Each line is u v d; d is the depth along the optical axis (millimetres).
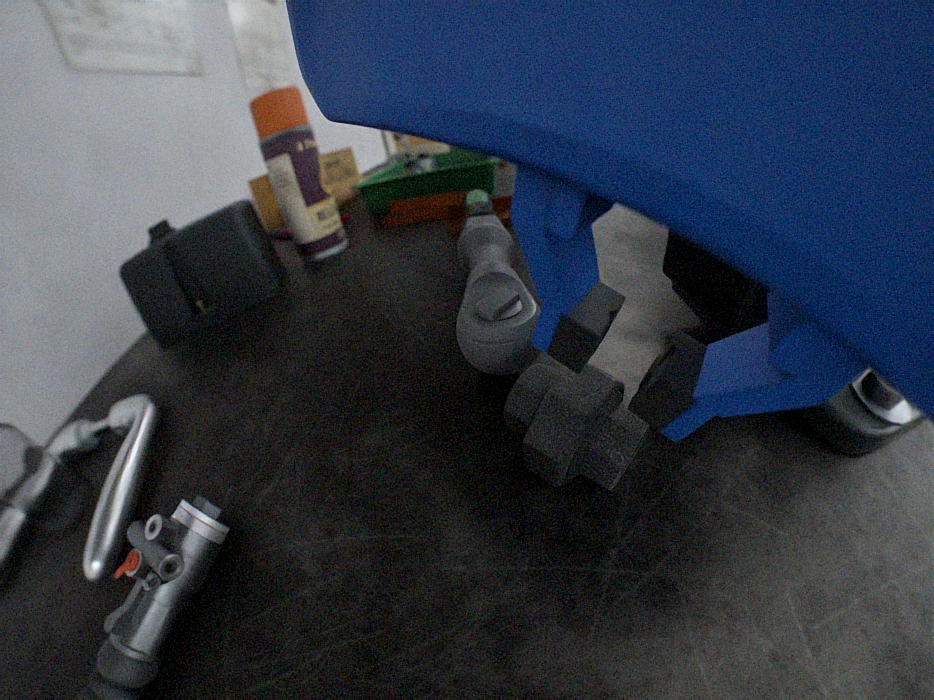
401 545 91
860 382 77
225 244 225
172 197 364
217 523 84
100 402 177
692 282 111
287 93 228
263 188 482
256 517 100
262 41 524
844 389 80
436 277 244
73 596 54
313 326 213
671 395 55
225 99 452
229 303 248
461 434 126
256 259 248
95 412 166
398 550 90
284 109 233
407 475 113
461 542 90
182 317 227
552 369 107
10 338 127
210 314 240
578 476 103
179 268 214
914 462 55
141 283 194
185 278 221
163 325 219
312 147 275
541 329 71
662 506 87
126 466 100
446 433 127
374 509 103
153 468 119
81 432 120
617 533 84
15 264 131
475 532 92
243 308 258
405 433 130
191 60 330
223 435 138
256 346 205
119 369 220
